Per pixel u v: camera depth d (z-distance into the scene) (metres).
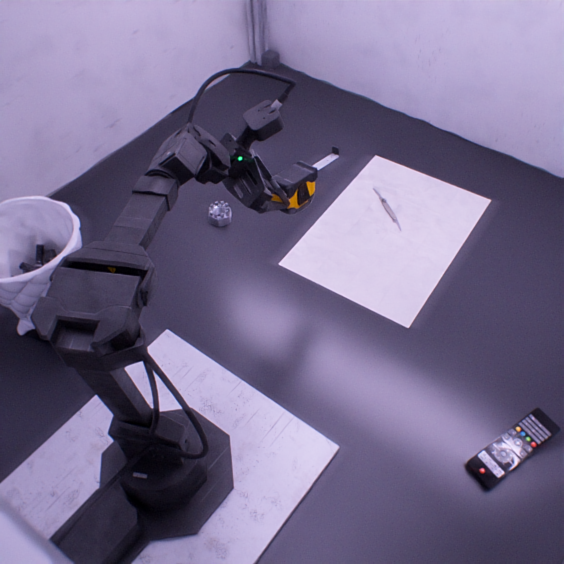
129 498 0.903
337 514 0.907
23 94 1.199
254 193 0.876
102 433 0.980
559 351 1.096
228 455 0.946
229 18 1.588
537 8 1.203
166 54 1.469
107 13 1.272
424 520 0.901
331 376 1.062
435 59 1.420
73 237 0.983
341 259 1.241
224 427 0.987
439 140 1.498
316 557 0.868
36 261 1.082
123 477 0.849
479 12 1.281
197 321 1.139
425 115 1.541
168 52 1.472
